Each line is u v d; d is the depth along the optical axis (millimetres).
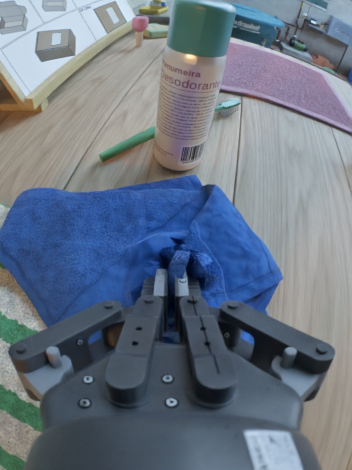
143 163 255
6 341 154
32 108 268
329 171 292
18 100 257
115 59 376
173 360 89
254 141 295
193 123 203
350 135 355
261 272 178
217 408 67
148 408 67
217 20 127
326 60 2861
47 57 280
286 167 280
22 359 79
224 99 336
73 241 175
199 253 175
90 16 341
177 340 155
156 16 738
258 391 72
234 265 174
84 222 179
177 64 159
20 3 200
